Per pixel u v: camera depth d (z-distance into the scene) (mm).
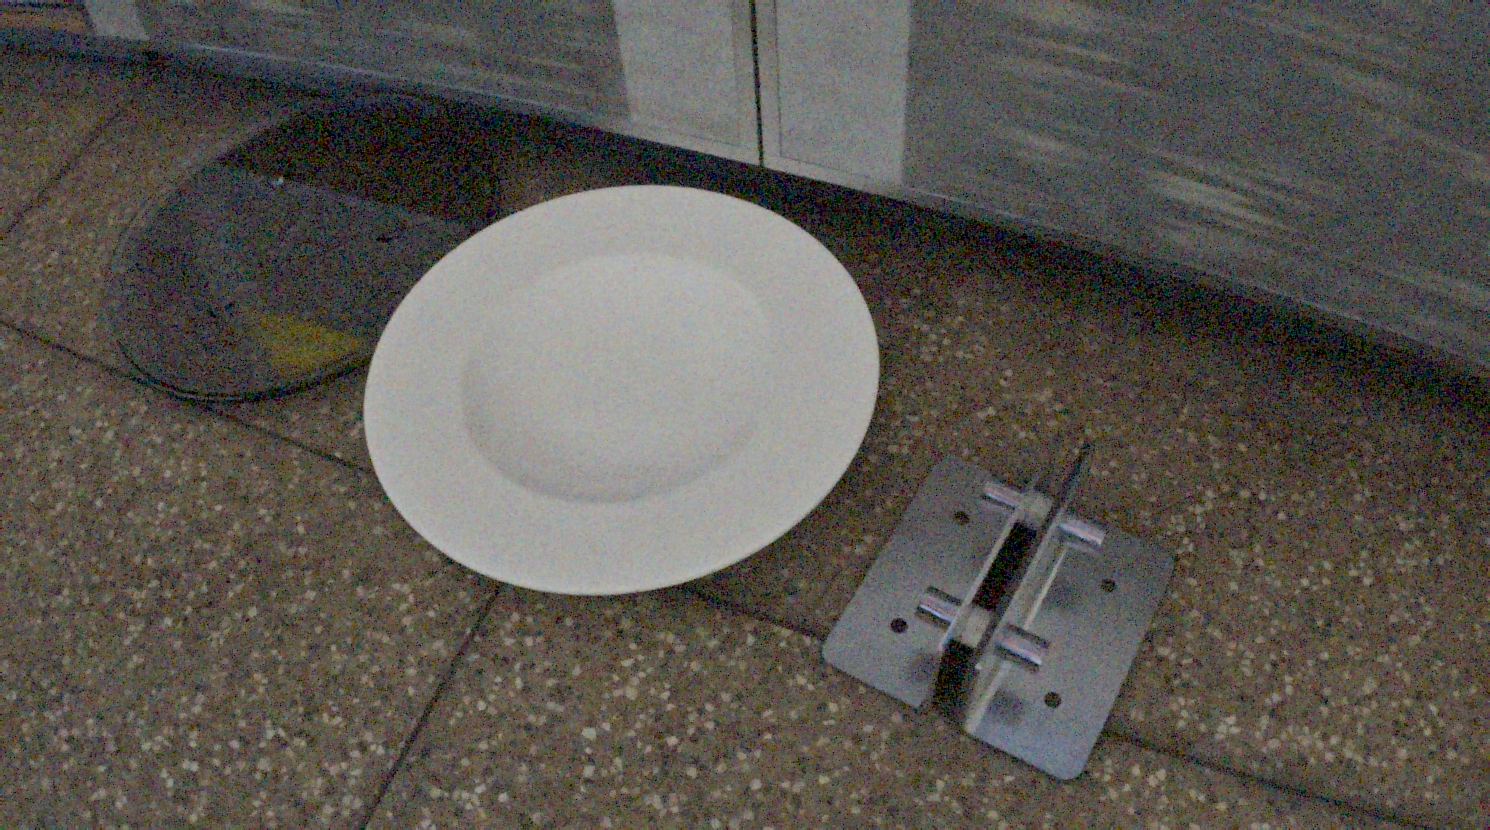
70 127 931
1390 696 567
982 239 767
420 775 572
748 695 592
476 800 564
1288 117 532
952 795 556
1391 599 601
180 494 681
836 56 623
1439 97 479
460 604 630
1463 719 554
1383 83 490
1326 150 536
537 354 711
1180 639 597
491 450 650
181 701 598
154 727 589
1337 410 679
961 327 729
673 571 585
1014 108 603
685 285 723
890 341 725
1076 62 563
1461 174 505
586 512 615
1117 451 669
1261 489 649
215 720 591
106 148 903
